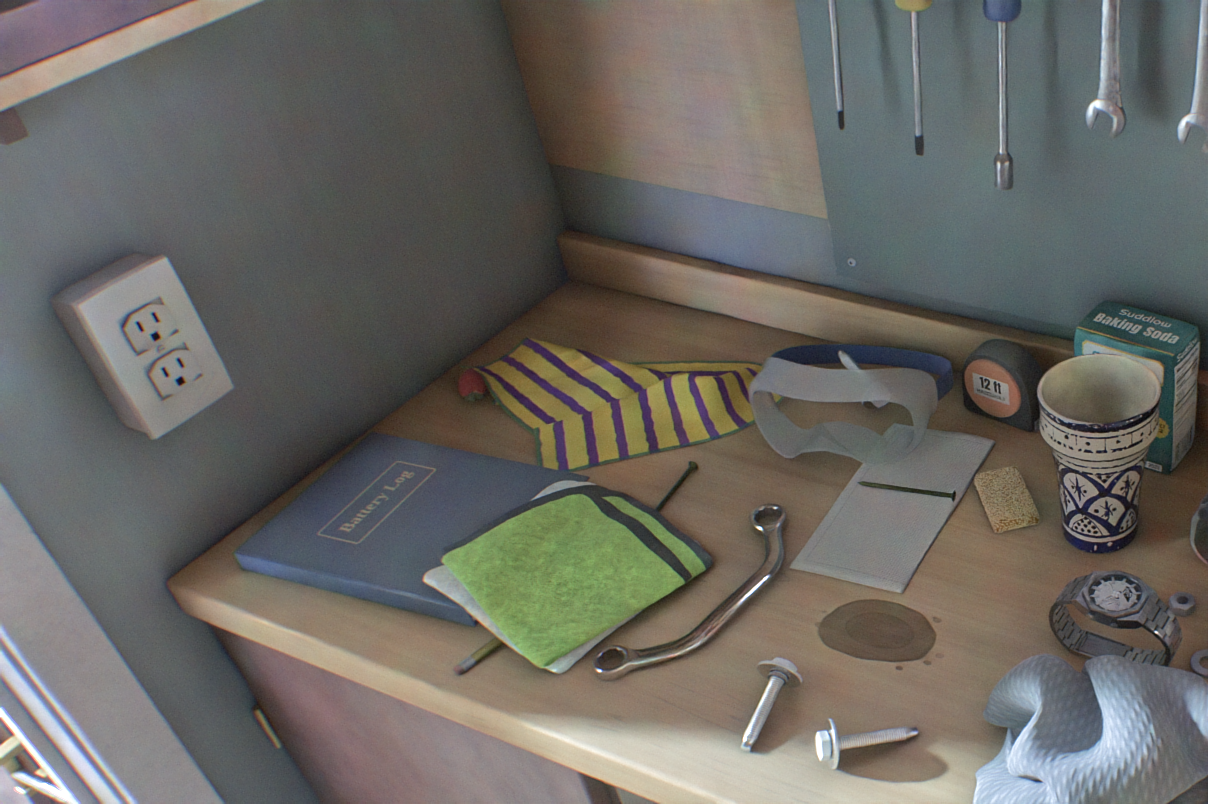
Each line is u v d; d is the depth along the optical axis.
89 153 0.897
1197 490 1.054
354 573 0.992
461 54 1.161
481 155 1.210
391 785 1.105
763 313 1.256
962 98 1.023
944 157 1.064
